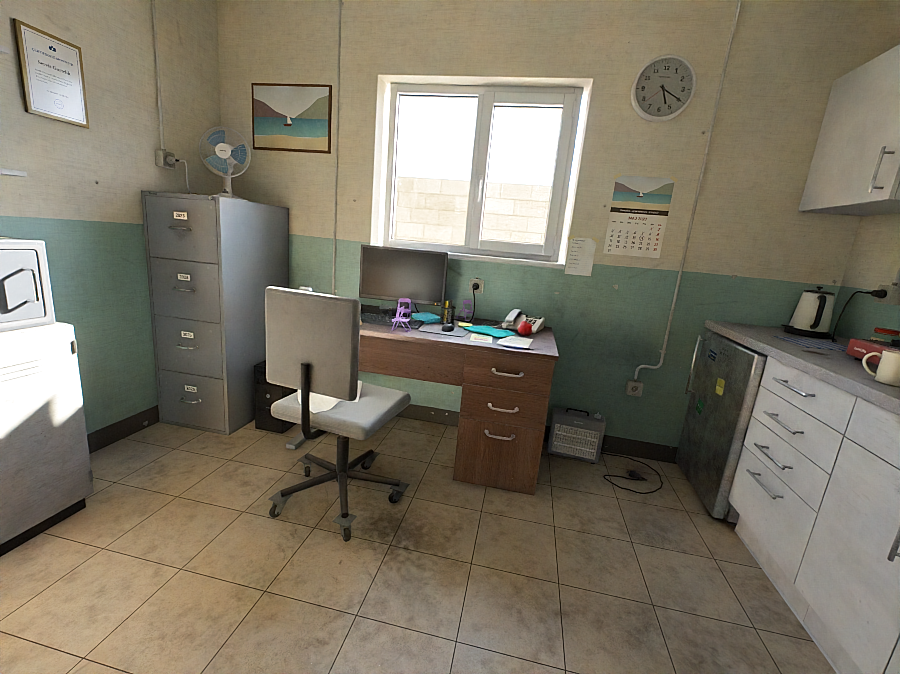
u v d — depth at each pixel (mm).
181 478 1958
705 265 2262
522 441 1966
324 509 1830
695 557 1737
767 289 2226
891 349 1389
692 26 2050
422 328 2122
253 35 2488
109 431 2176
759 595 1566
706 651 1321
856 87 1806
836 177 1856
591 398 2541
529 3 2168
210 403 2361
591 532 1835
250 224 2332
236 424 2438
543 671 1213
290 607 1345
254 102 2557
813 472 1407
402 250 2382
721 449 1949
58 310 1863
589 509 1998
